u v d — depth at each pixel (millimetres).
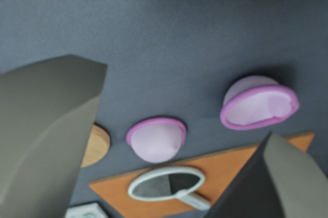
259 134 392
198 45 240
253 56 263
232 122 297
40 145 55
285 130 394
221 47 247
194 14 215
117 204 505
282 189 69
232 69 273
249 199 78
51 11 194
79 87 75
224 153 410
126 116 306
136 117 310
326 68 296
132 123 318
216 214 95
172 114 317
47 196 77
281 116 298
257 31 239
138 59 242
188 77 271
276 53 265
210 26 226
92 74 85
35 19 197
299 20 238
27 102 61
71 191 97
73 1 191
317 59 282
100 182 419
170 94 288
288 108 289
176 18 215
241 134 383
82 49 224
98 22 207
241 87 265
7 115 56
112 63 241
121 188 449
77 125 70
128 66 246
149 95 283
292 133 405
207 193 539
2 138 51
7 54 217
